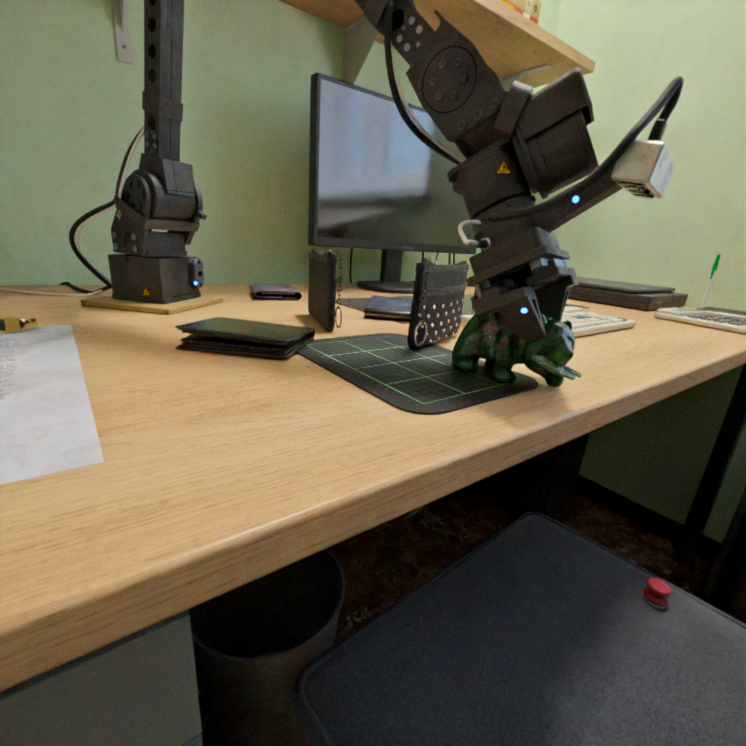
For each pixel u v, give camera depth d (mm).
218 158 911
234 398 320
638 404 425
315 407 314
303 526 196
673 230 1224
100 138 782
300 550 199
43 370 348
